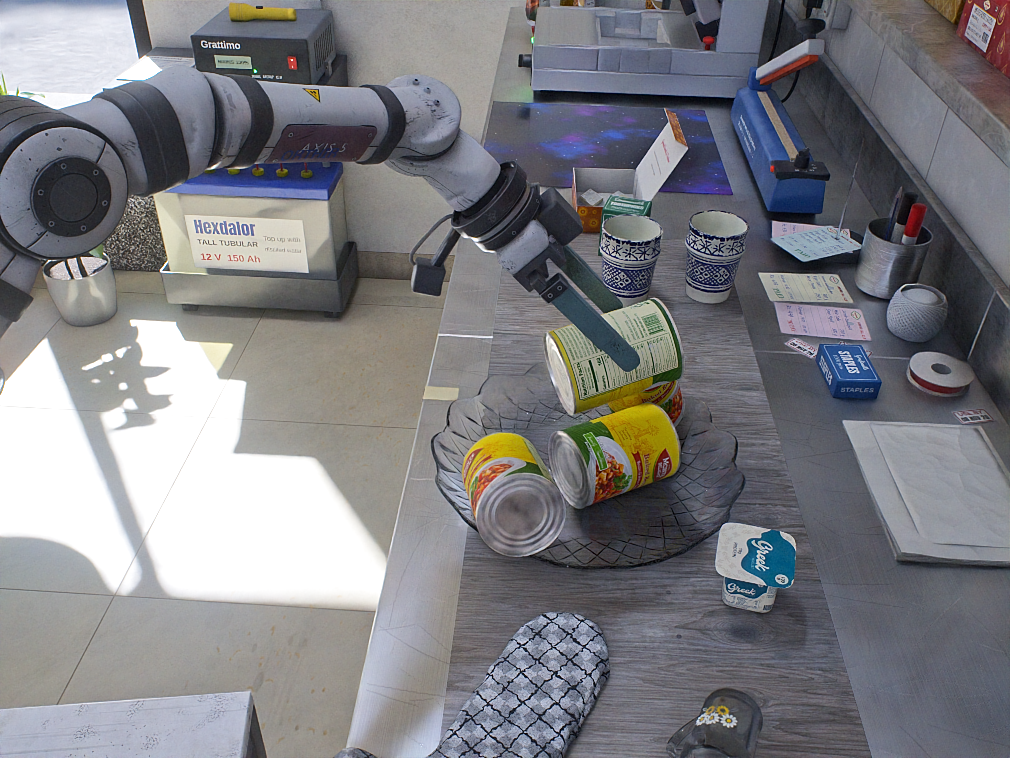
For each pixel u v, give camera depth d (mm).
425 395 998
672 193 1449
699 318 1140
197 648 1772
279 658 1758
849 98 1555
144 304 2802
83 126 440
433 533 829
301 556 1973
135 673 1723
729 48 1737
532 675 687
